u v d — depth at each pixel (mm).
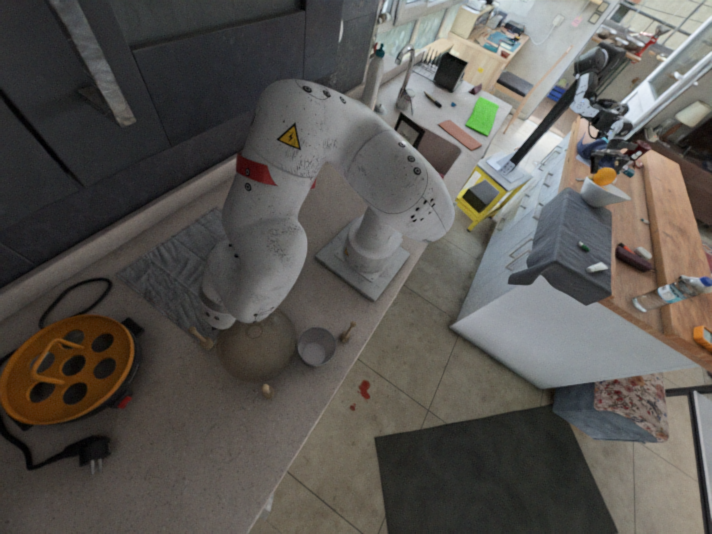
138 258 590
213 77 248
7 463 390
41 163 180
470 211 2113
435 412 1409
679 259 1148
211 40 228
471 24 2315
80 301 523
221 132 676
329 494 1144
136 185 569
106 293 536
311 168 262
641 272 1099
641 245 1201
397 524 1136
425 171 265
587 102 1220
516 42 2678
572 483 1363
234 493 427
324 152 258
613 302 972
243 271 296
